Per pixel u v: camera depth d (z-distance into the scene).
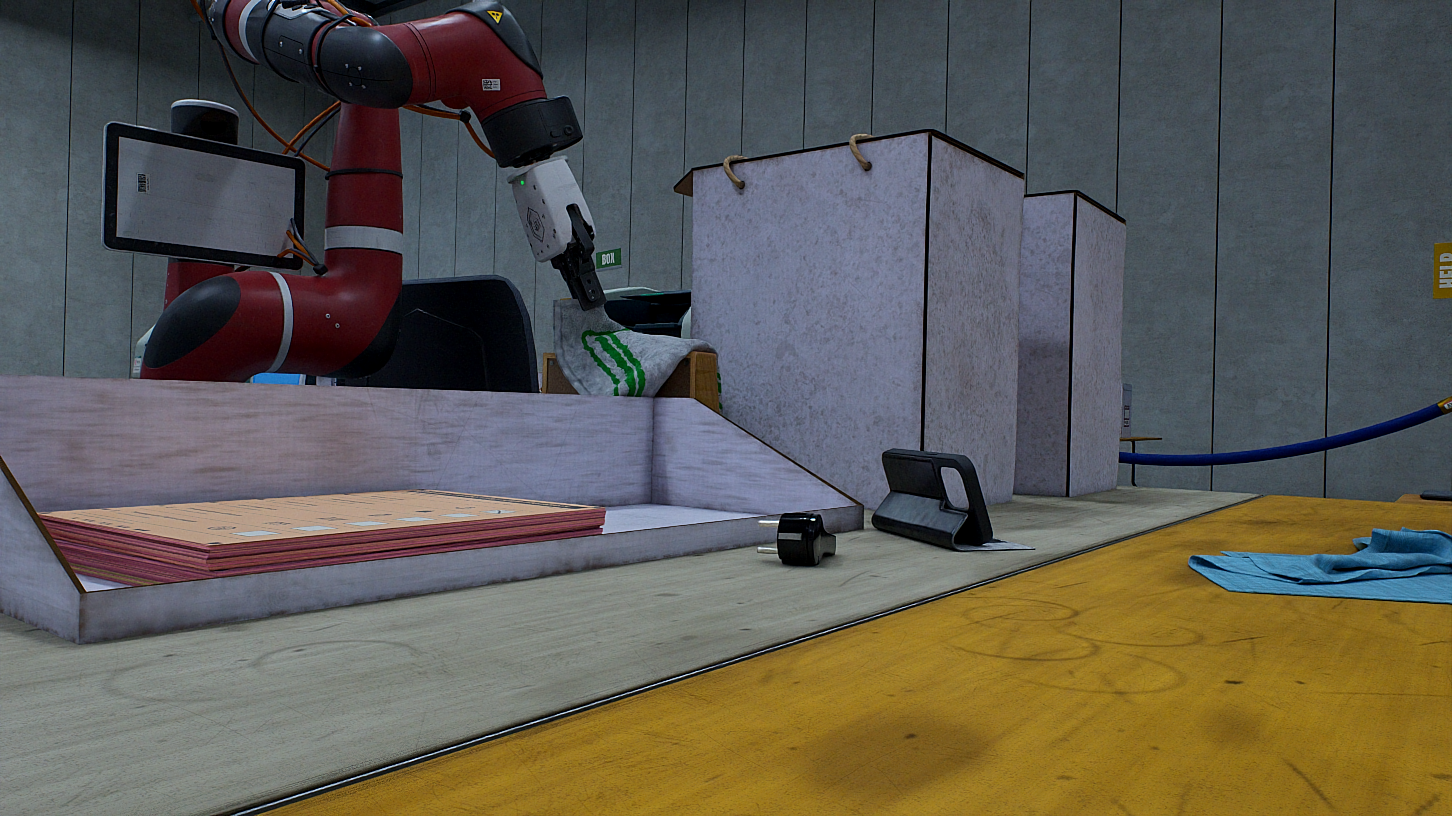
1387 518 1.198
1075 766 0.320
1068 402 1.401
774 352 1.239
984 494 1.238
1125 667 0.449
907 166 1.132
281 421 0.792
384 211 1.444
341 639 0.466
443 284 1.575
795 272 1.222
